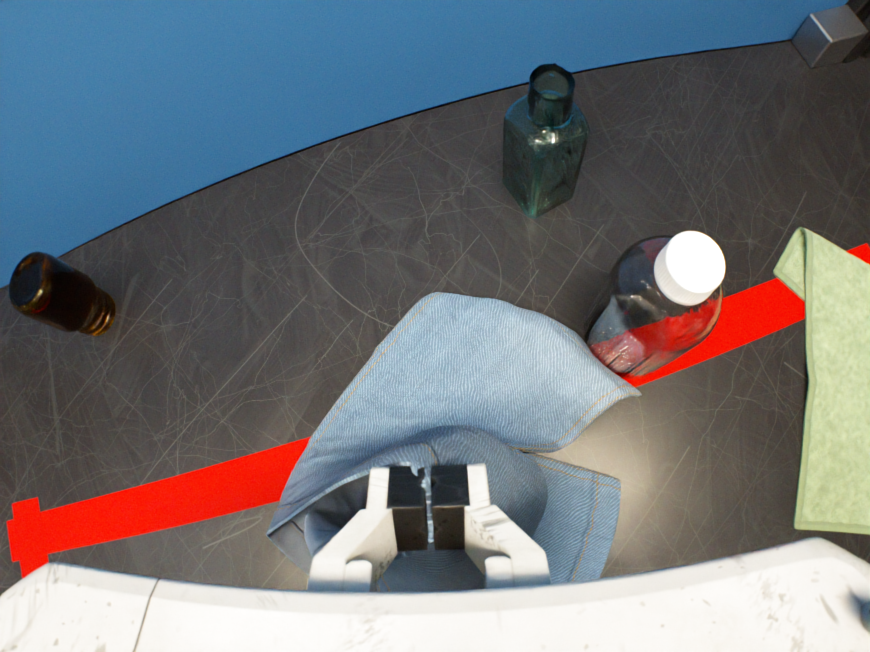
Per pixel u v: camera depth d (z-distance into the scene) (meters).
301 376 0.364
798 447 0.313
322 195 0.396
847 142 0.363
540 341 0.323
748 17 0.358
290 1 0.267
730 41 0.388
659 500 0.318
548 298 0.358
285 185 0.403
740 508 0.309
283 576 0.332
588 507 0.320
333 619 0.093
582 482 0.324
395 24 0.310
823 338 0.326
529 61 0.378
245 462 0.353
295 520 0.319
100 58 0.251
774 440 0.317
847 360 0.318
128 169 0.354
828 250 0.330
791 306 0.337
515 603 0.095
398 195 0.389
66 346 0.393
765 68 0.389
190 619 0.091
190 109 0.324
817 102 0.375
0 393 0.392
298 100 0.354
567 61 0.386
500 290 0.363
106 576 0.099
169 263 0.398
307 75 0.333
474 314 0.341
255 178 0.408
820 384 0.314
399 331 0.359
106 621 0.089
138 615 0.091
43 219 0.361
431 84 0.378
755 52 0.394
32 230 0.367
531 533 0.257
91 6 0.217
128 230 0.412
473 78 0.383
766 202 0.358
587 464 0.330
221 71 0.302
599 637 0.086
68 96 0.265
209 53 0.284
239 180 0.409
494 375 0.340
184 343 0.380
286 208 0.397
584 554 0.313
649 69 0.397
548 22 0.339
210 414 0.364
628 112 0.388
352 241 0.384
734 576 0.093
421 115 0.405
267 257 0.389
